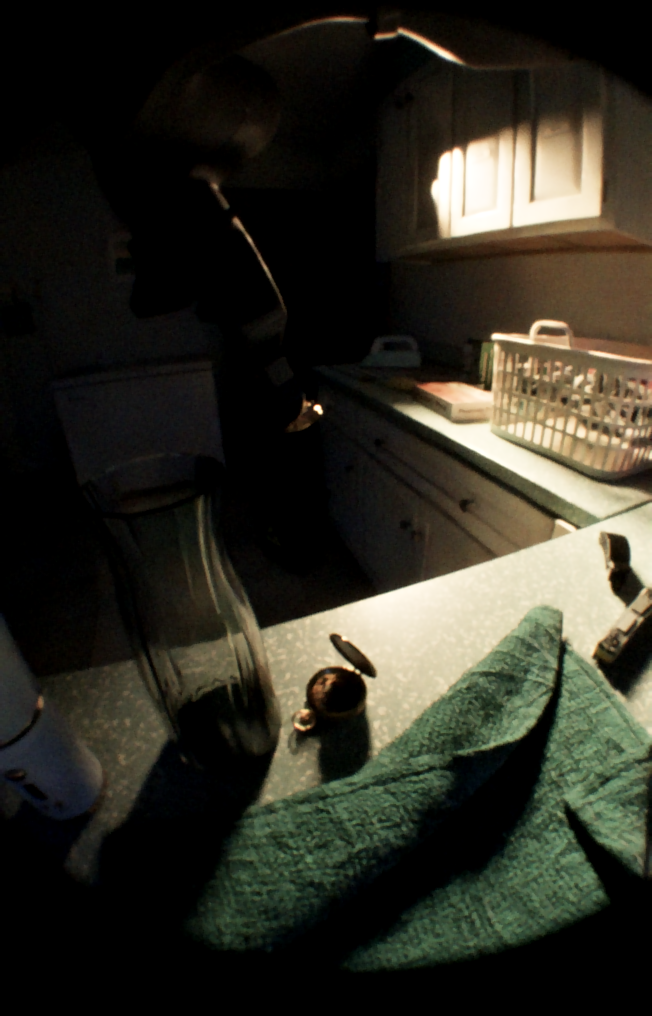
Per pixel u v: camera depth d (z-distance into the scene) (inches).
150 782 8.28
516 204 34.49
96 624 56.79
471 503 33.32
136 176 9.68
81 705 10.06
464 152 38.83
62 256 85.75
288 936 4.83
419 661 12.35
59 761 6.45
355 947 5.07
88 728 9.40
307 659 12.42
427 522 41.65
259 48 46.88
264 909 5.18
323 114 76.65
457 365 66.97
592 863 6.14
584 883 5.73
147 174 9.73
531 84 27.22
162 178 9.89
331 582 68.71
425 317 75.22
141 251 11.08
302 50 48.82
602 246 37.86
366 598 64.97
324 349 121.59
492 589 15.56
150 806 7.69
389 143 52.05
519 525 28.87
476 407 37.68
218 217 10.65
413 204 50.55
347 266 114.60
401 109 46.69
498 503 30.36
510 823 7.43
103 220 86.35
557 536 23.49
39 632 53.60
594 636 12.93
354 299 124.58
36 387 96.73
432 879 6.41
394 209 55.45
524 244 43.88
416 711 10.66
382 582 57.57
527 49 5.71
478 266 58.36
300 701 10.96
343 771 9.02
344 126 83.96
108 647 52.78
